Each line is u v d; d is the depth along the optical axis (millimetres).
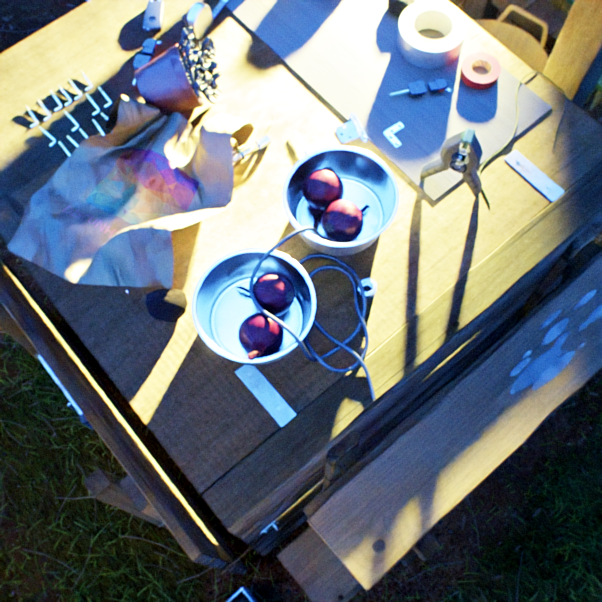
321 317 1205
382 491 1127
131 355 1185
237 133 1349
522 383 1190
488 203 1283
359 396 1147
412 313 1205
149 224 1186
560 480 1976
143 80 1291
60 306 1221
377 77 1392
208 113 1370
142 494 1134
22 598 1888
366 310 1208
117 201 1292
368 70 1399
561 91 1506
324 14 1456
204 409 1147
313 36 1435
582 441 2022
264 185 1306
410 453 1149
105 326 1206
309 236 1176
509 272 1226
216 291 1205
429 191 1292
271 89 1390
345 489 1129
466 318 1195
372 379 1157
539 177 1300
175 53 1278
